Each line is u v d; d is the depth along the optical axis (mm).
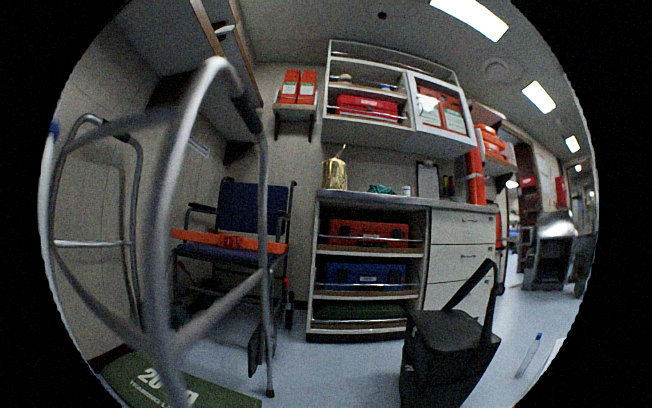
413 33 1011
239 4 822
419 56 1240
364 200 900
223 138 1231
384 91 1146
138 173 457
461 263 867
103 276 337
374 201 905
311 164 1403
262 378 526
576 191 1625
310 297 844
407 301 978
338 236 894
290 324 975
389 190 964
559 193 1448
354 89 1140
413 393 316
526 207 1870
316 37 1222
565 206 1360
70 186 206
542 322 450
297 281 1291
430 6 691
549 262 994
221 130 1116
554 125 1049
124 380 145
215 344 679
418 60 1227
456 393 263
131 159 483
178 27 303
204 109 860
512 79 964
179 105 138
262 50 1363
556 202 1514
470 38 817
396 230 946
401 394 404
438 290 845
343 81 1258
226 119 981
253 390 448
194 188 957
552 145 1458
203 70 153
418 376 360
